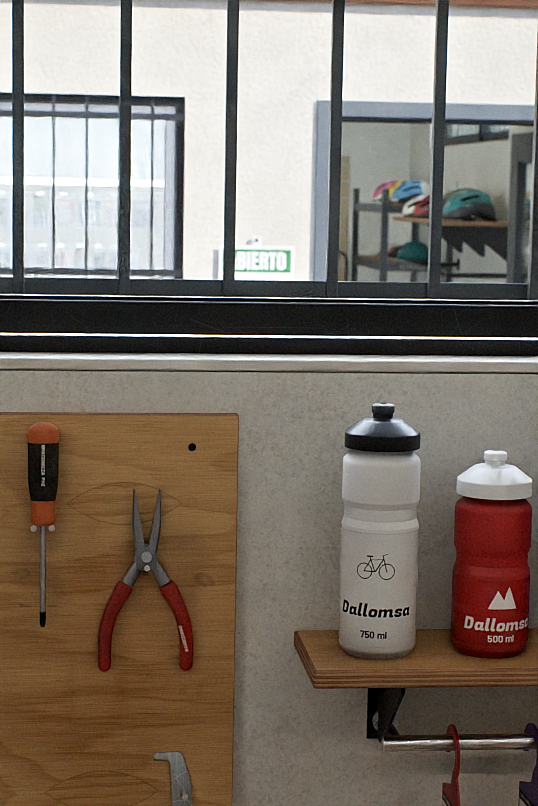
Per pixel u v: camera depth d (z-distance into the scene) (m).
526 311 1.805
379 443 1.615
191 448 1.699
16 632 1.703
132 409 1.706
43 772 1.724
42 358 1.693
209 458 1.703
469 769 1.792
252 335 1.802
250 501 1.731
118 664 1.718
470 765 1.791
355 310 1.785
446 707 1.780
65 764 1.725
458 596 1.664
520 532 1.644
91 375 1.698
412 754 1.783
